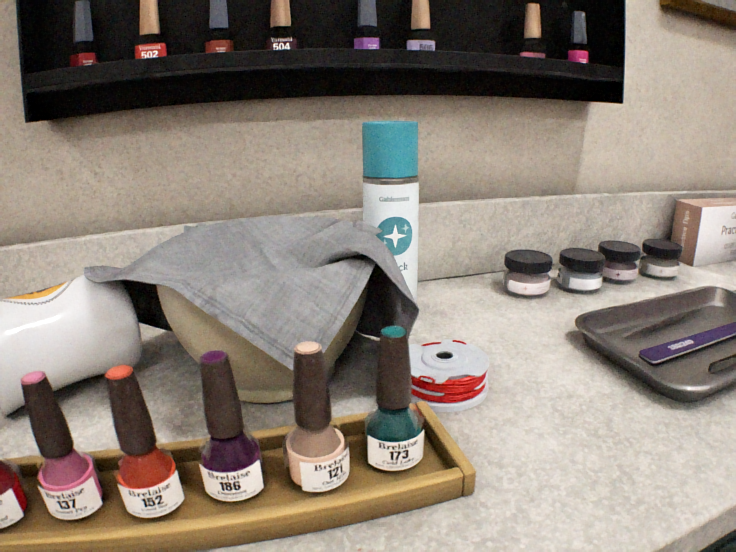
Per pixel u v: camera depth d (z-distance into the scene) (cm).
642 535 22.6
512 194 62.0
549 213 61.1
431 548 23.4
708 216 60.5
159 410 34.9
